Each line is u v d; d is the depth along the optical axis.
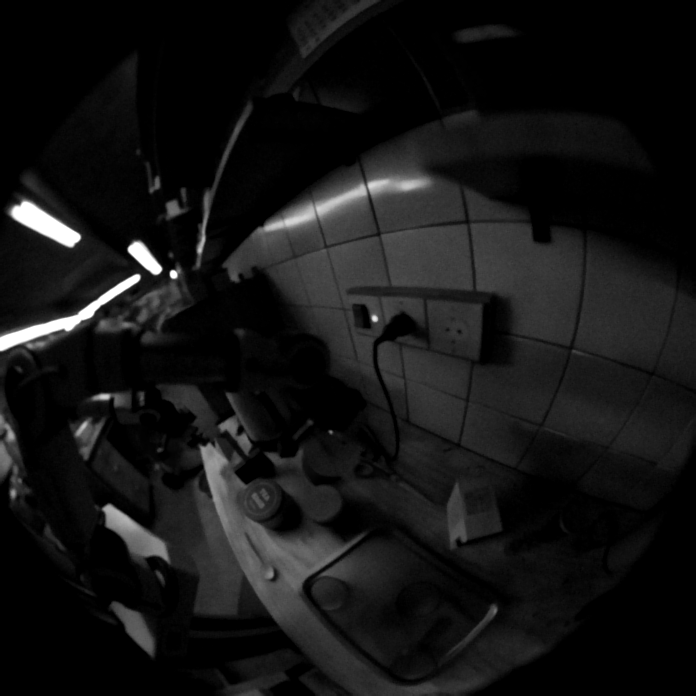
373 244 0.332
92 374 0.087
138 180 1.024
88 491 0.078
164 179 0.550
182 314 0.578
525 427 0.255
